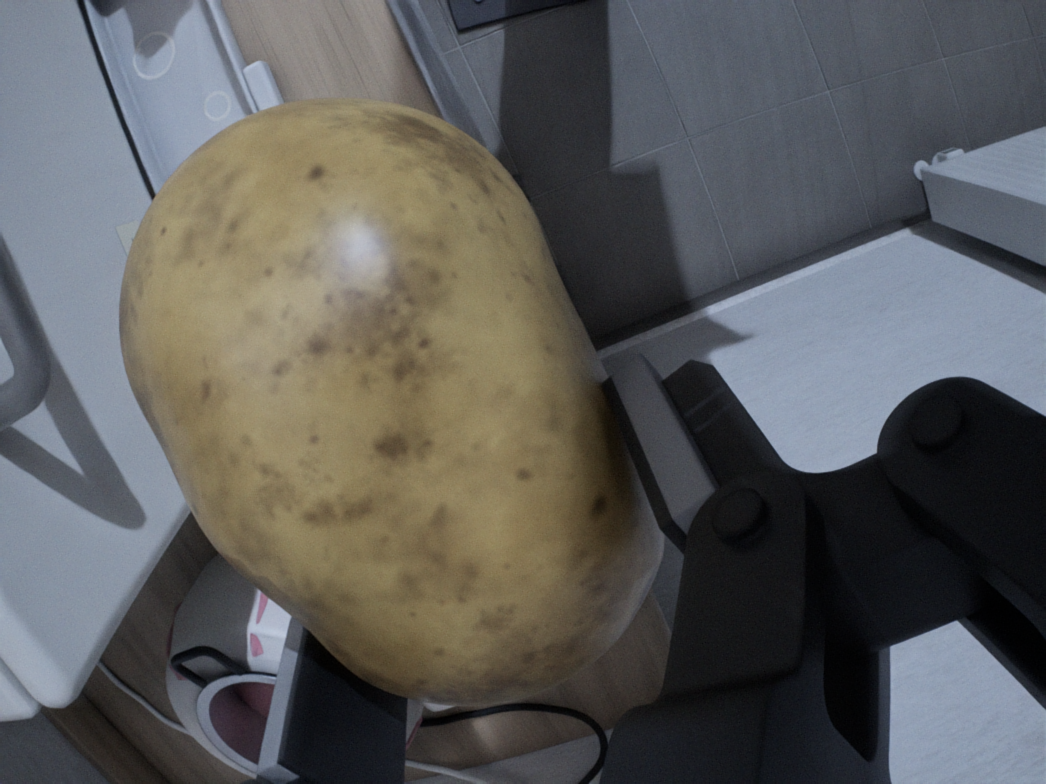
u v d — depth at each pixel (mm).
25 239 212
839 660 62
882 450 54
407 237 76
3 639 157
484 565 79
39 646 165
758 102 1160
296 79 350
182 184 82
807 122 1172
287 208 76
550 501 81
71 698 171
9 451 180
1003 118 1143
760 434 75
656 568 100
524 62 1136
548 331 89
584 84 1152
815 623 50
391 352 75
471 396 78
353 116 85
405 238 76
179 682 382
